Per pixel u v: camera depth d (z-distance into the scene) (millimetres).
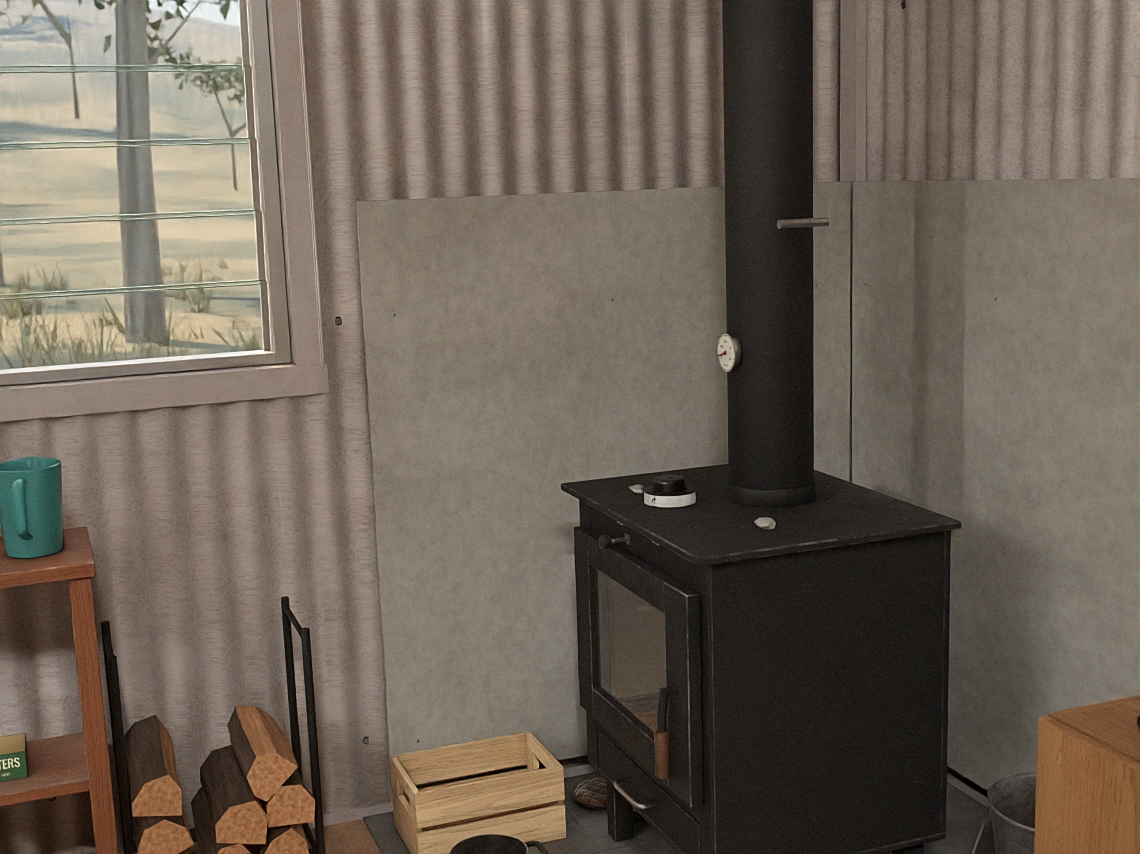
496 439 2860
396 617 2844
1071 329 2454
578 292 2873
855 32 3037
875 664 2307
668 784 2343
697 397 3008
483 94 2783
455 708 2922
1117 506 2391
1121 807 1909
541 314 2852
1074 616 2520
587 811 2904
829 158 3070
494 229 2788
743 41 2311
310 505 2793
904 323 2924
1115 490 2391
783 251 2358
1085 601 2489
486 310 2809
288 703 2843
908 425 2947
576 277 2866
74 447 2604
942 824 2411
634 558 2420
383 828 2859
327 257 2722
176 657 2737
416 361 2774
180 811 2446
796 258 2369
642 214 2896
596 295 2888
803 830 2309
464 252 2774
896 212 2913
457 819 2700
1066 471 2502
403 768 2783
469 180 2789
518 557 2919
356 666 2879
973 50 2706
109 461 2641
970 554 2789
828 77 3039
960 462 2791
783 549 2188
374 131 2715
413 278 2745
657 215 2908
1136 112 2324
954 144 2765
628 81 2883
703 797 2277
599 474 2955
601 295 2892
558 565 2954
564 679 3002
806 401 2427
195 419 2680
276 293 2731
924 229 2828
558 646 2985
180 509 2693
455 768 2891
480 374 2826
